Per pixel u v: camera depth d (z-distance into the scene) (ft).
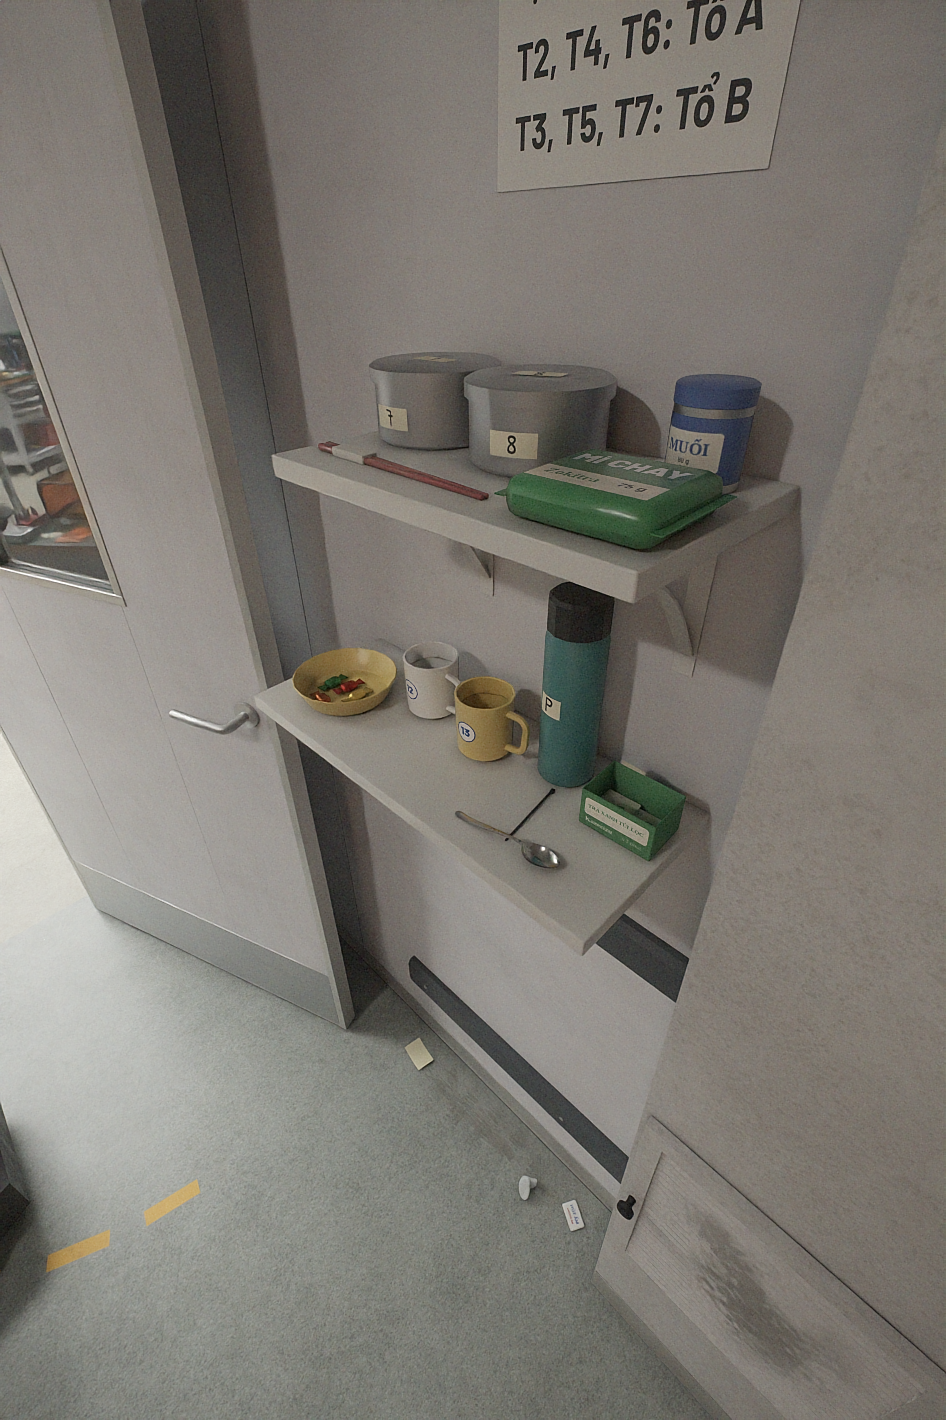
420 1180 4.747
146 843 5.369
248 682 3.651
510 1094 5.051
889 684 1.404
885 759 1.479
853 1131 2.039
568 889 2.162
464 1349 4.014
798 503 1.768
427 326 2.432
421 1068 5.397
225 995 5.956
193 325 2.640
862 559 1.340
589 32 1.648
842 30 1.329
